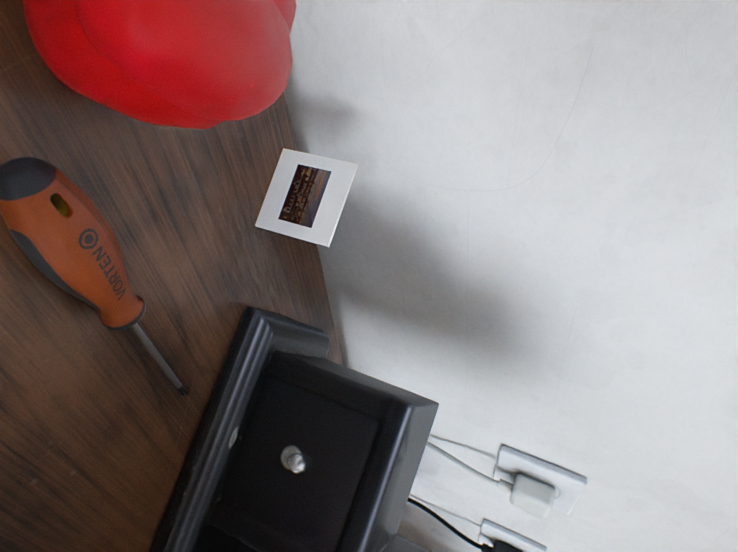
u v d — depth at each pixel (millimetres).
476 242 332
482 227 321
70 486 223
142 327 235
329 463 287
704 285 277
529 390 419
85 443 224
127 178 205
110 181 199
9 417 188
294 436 297
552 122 253
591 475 467
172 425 275
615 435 408
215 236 264
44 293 187
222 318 289
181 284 251
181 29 125
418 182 319
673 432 373
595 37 218
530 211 296
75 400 213
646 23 206
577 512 530
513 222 307
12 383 185
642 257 283
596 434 419
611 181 260
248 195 280
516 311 360
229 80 146
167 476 284
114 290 187
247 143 267
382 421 282
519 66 241
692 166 237
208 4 127
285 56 170
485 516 656
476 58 248
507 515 620
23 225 155
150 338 242
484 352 411
